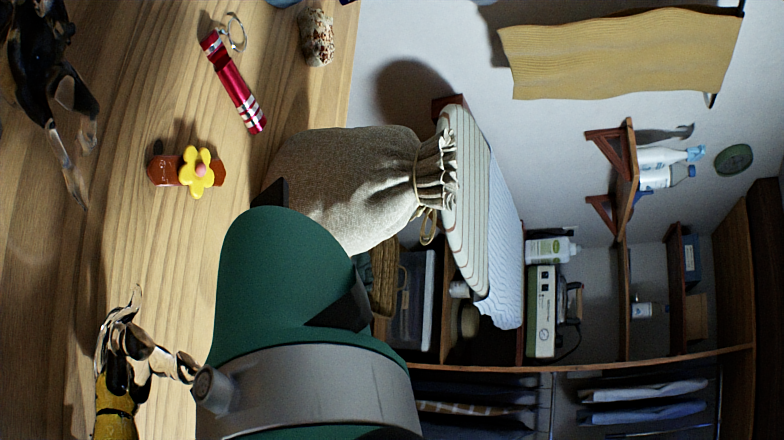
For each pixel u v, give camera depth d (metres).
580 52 0.695
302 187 0.275
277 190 0.166
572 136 1.164
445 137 0.268
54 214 0.153
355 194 0.258
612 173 1.332
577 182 1.439
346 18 0.442
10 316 0.121
